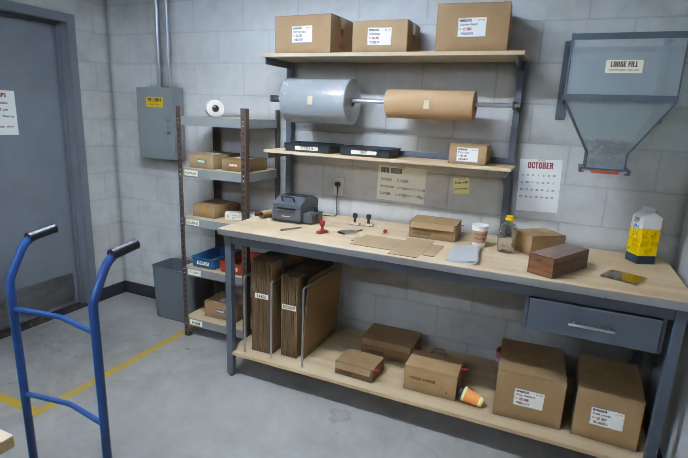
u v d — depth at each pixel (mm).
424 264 2181
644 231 2240
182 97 3416
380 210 2988
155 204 3737
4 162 3144
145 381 2752
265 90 3147
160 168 3643
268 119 3013
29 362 2901
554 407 2201
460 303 2898
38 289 3470
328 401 2635
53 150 3437
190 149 3492
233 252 2685
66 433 2292
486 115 2626
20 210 3280
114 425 2364
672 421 2082
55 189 3490
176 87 3432
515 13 2471
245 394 2667
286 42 2694
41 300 3502
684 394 1975
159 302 3569
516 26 2481
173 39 3360
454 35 2323
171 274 3453
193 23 3268
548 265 2005
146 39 3455
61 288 3635
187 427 2372
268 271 2681
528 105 2532
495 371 2708
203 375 2839
